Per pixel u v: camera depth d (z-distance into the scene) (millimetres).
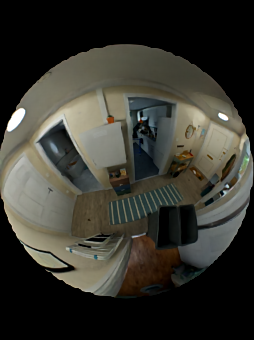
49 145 1389
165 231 609
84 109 523
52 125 453
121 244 597
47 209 627
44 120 318
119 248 459
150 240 817
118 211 1387
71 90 213
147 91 467
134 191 1734
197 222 346
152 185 1778
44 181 759
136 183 1918
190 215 486
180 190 1465
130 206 1445
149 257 530
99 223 1192
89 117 623
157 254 543
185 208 599
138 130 3466
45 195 703
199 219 337
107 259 219
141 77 253
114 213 1359
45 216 499
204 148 1315
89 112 575
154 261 426
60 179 1206
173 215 576
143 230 1004
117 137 753
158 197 1485
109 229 1088
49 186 878
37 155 582
